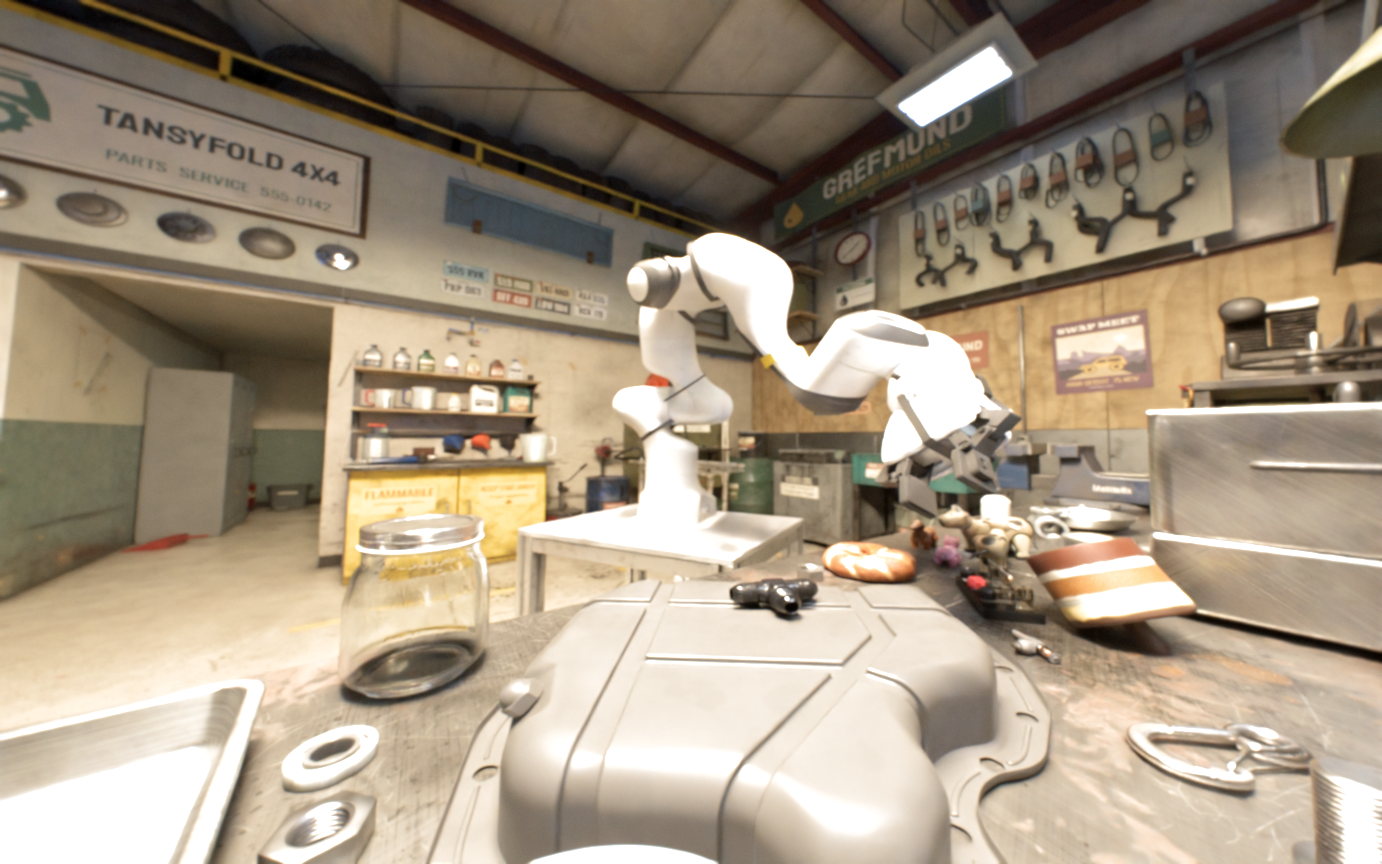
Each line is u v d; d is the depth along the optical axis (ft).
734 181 16.390
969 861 0.554
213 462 12.162
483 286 11.420
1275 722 0.844
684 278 2.351
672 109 13.083
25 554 7.781
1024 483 3.861
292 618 6.735
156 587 8.067
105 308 9.614
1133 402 8.359
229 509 12.796
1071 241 9.134
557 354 12.517
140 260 7.997
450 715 0.846
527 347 12.037
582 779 0.538
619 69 11.577
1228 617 1.256
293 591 7.911
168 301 10.520
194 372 12.019
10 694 4.711
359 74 10.529
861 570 1.653
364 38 10.512
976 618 1.330
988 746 0.759
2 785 0.625
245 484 14.248
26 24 7.407
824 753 0.552
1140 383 8.287
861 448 12.990
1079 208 8.763
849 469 11.123
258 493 17.164
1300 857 0.515
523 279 12.020
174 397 11.788
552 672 0.745
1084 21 9.269
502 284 11.696
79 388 8.930
